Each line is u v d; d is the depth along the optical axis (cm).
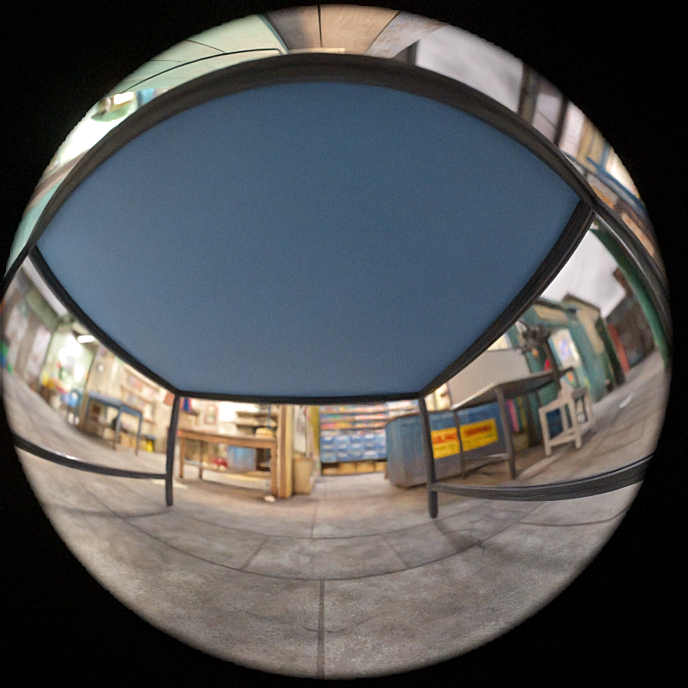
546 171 14.7
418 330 60.4
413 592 22.9
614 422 48.7
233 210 27.4
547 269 32.3
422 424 109.5
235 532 64.6
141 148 11.9
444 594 18.1
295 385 97.1
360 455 407.8
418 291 46.1
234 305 47.7
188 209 25.0
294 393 108.0
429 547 47.6
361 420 479.3
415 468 184.0
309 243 34.9
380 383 99.2
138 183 17.0
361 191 26.6
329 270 40.6
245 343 63.2
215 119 13.4
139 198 19.5
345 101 14.1
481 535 42.2
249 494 160.2
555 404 103.7
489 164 18.8
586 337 264.7
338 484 263.4
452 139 17.0
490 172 20.0
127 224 22.5
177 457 372.7
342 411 475.1
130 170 14.1
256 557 44.9
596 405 170.1
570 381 355.9
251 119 15.0
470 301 48.8
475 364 225.4
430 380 101.0
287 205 28.1
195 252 33.0
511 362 226.0
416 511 97.6
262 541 60.6
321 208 29.0
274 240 33.7
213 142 16.6
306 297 47.1
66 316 222.3
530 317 296.6
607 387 190.3
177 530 46.2
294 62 7.0
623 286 160.8
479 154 17.8
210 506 96.0
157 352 66.5
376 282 43.8
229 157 19.4
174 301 43.8
